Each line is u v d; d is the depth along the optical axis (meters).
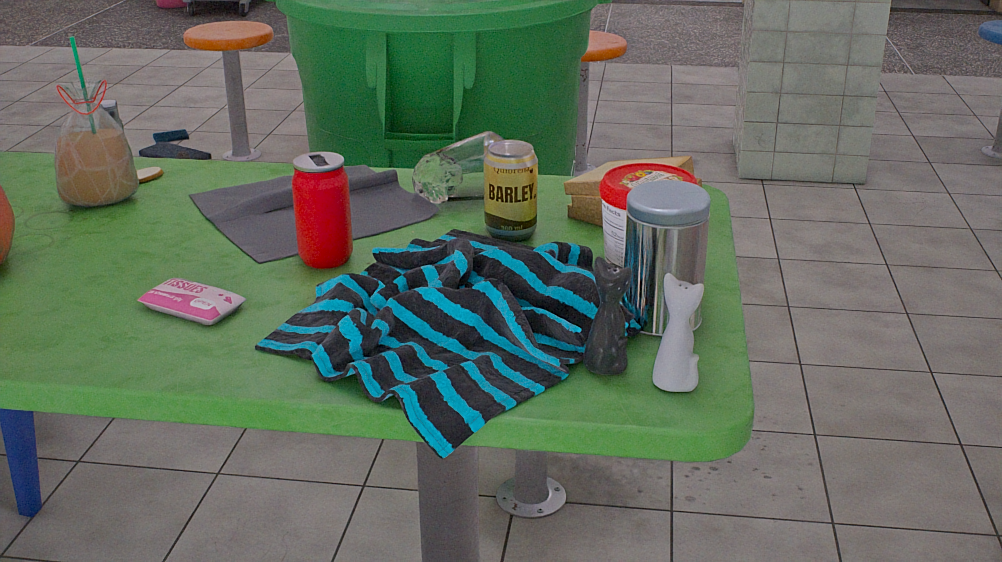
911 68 4.993
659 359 1.048
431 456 1.395
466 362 1.064
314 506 2.110
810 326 2.761
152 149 3.938
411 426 1.030
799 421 2.372
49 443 2.302
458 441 1.011
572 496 2.137
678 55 5.198
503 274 1.191
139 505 2.112
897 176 3.728
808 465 2.226
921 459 2.242
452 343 1.114
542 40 2.180
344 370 1.081
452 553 1.458
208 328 1.171
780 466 2.223
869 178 3.710
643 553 1.985
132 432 2.339
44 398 1.075
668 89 4.679
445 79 2.135
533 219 1.369
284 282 1.272
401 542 2.014
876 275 3.027
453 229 1.398
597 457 2.255
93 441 2.309
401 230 1.408
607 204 1.241
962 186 3.643
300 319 1.177
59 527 2.051
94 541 2.015
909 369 2.568
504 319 1.118
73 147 1.437
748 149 3.659
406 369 1.080
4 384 1.076
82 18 5.984
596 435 1.006
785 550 1.990
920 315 2.813
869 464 2.228
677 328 1.035
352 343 1.082
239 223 1.423
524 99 2.209
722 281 1.271
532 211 1.362
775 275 3.029
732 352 1.122
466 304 1.114
